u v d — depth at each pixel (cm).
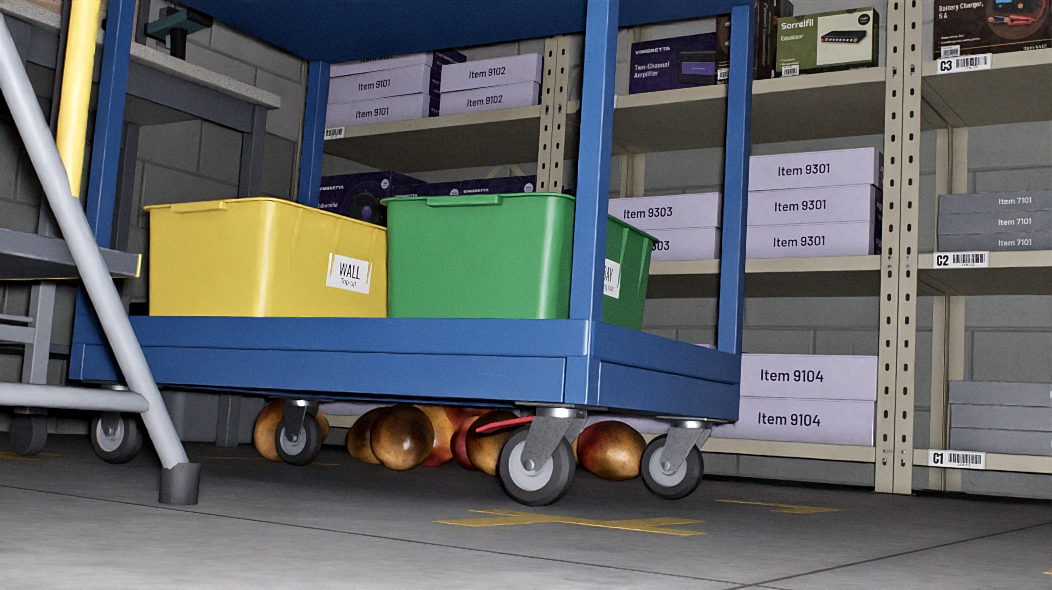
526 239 155.5
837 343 311.5
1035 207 246.4
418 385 148.5
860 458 256.2
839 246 268.8
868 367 261.8
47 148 100.7
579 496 172.1
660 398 154.8
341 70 358.2
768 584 78.1
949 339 293.5
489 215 158.2
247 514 107.0
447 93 336.8
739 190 182.7
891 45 264.3
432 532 101.0
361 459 246.1
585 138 141.3
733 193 183.2
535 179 314.4
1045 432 238.5
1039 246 244.8
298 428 214.9
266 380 161.0
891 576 87.4
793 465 313.7
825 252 270.5
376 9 198.9
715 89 286.7
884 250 259.2
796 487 261.8
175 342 170.2
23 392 98.8
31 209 316.7
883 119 295.7
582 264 139.3
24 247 101.4
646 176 349.0
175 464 113.1
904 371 253.4
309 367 157.5
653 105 296.3
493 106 326.9
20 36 248.3
